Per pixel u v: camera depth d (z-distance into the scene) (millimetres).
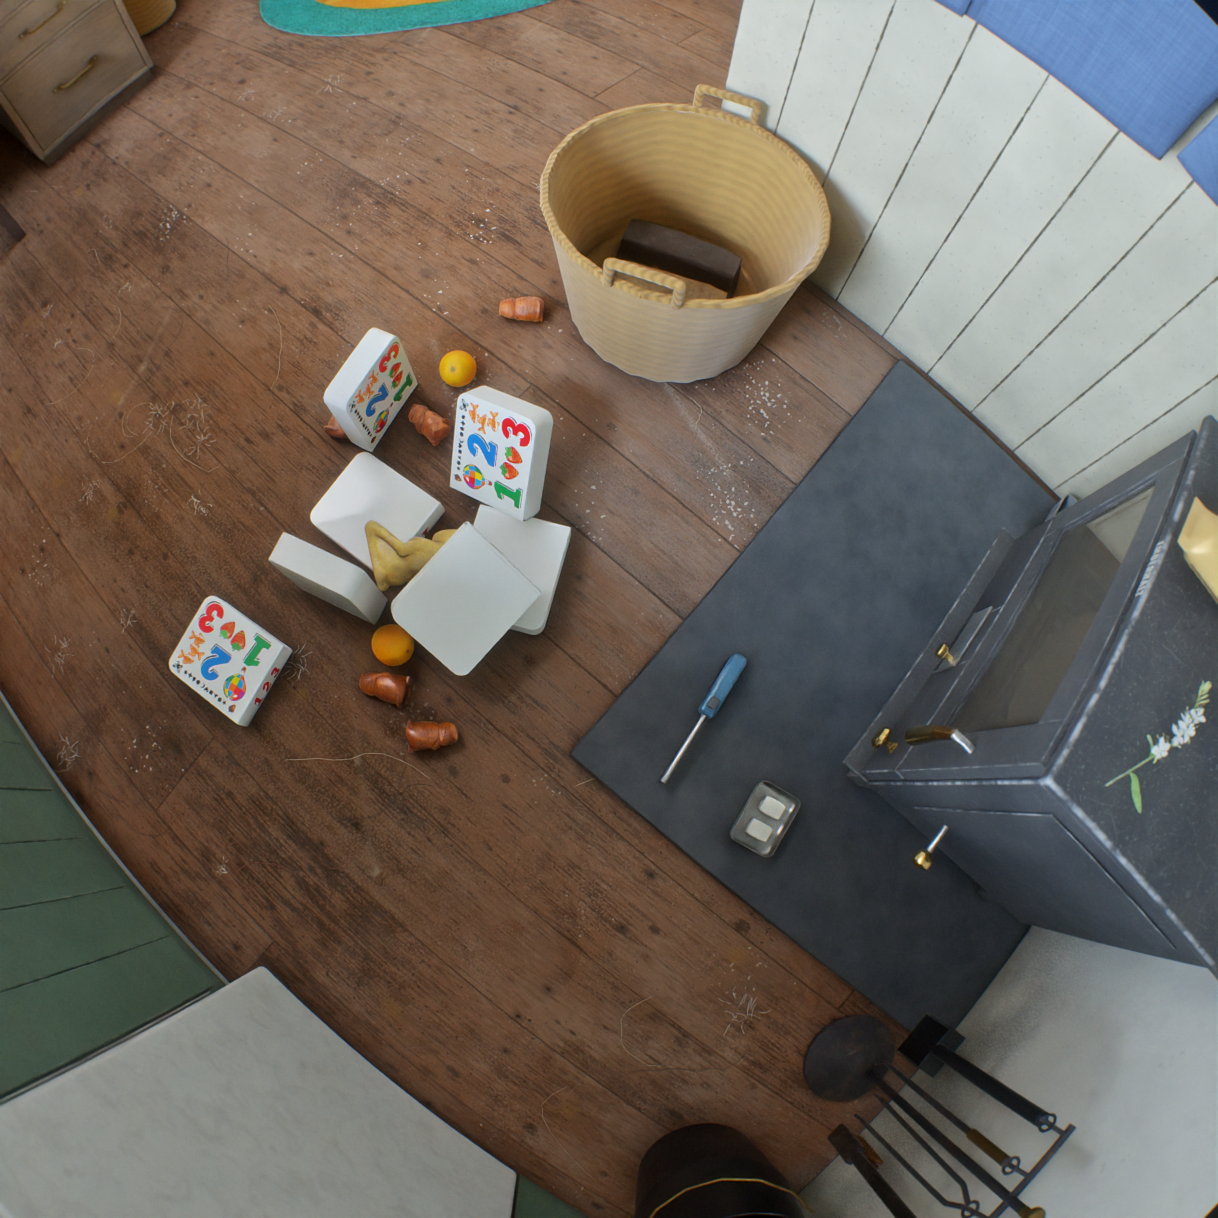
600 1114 1089
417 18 1556
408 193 1425
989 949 1136
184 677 1174
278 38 1564
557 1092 1097
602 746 1201
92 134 1504
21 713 1197
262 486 1290
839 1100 1085
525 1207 954
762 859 1169
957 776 772
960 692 908
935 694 993
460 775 1200
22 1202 322
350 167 1443
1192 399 869
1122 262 803
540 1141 1076
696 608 1248
